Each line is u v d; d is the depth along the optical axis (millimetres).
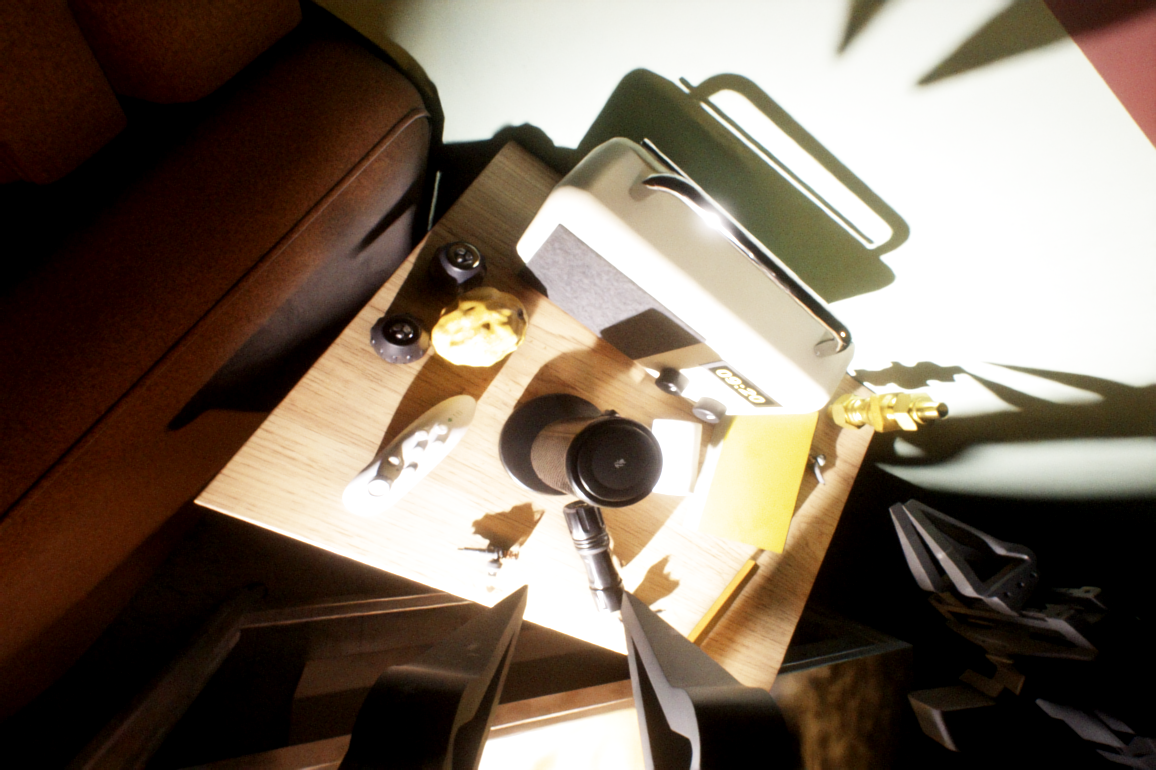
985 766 1015
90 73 273
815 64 259
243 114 322
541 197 425
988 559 1088
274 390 510
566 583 400
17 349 268
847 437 547
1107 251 288
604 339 402
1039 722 992
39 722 671
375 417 354
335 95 347
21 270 275
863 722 582
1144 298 306
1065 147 245
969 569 316
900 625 1368
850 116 278
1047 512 694
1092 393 412
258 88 329
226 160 316
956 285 364
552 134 398
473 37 340
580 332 427
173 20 268
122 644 713
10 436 264
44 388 271
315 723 592
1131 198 255
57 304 276
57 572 330
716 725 96
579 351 425
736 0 247
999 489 690
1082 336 358
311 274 376
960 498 794
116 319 286
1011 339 393
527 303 410
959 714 291
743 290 307
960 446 615
